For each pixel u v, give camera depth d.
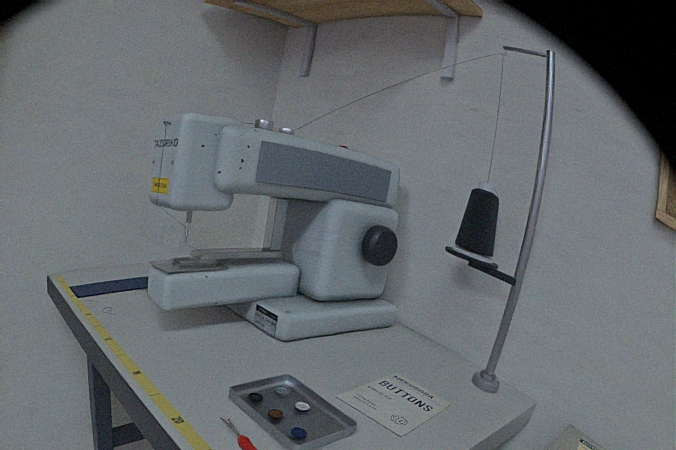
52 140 0.630
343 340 0.633
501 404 0.541
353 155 0.532
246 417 0.423
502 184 0.532
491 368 0.564
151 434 0.416
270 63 0.784
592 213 0.426
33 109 0.563
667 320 0.371
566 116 0.389
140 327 0.573
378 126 0.675
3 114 0.528
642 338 0.414
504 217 0.550
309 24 0.658
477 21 0.410
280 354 0.557
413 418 0.466
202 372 0.487
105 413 0.911
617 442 0.478
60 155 0.660
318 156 0.495
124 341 0.530
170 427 0.391
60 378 0.923
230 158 0.436
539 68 0.379
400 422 0.454
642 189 0.338
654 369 0.406
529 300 0.560
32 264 0.750
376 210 0.598
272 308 0.588
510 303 0.513
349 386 0.510
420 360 0.619
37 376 0.881
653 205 0.333
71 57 0.535
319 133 0.791
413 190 0.669
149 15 0.557
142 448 1.180
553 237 0.494
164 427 0.390
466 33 0.442
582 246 0.459
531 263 0.539
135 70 0.634
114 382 0.482
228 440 0.388
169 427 0.391
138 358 0.496
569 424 0.530
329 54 0.687
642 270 0.386
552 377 0.557
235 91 0.790
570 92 0.360
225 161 0.437
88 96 0.616
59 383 0.927
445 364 0.624
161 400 0.426
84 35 0.515
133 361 0.488
